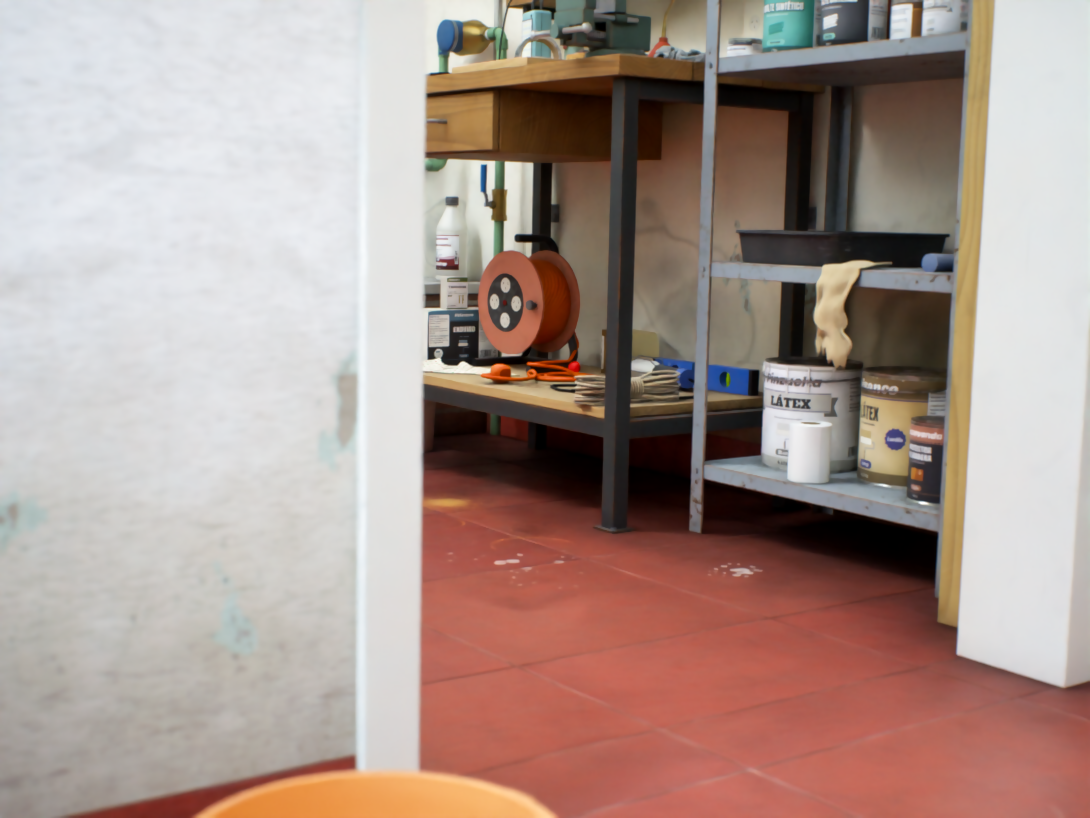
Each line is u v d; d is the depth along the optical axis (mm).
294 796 1031
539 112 3058
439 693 1834
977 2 2078
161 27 1135
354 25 1228
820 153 2989
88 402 1137
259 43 1182
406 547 1306
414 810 1050
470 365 3539
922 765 1625
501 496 3123
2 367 1097
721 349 3259
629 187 2720
